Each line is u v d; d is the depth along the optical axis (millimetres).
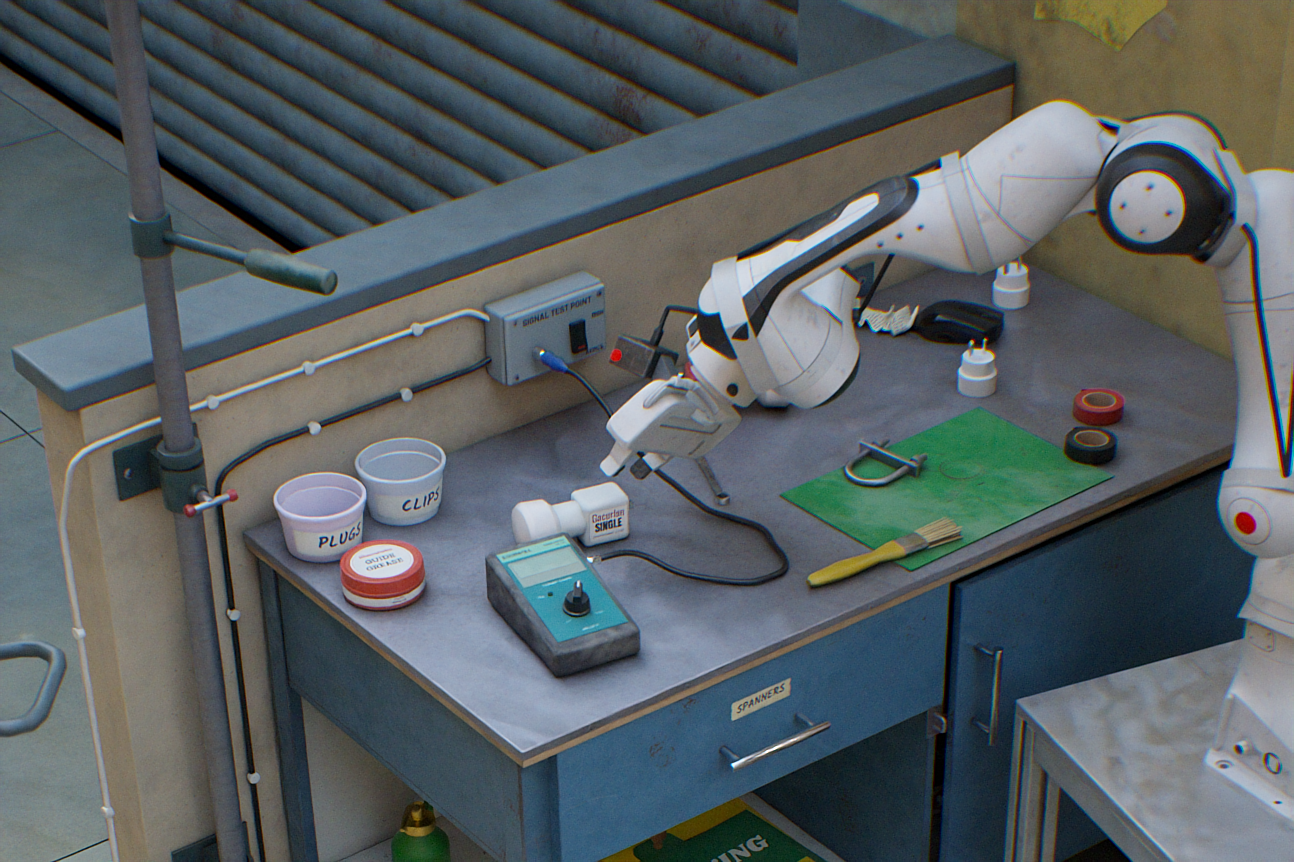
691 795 3039
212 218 5677
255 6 5319
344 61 5133
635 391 3428
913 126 3507
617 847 3013
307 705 3393
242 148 5589
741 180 3392
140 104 2802
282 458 3207
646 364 3063
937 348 3474
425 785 3109
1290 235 2702
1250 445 2770
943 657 3165
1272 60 3210
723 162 3363
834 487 3224
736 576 3091
